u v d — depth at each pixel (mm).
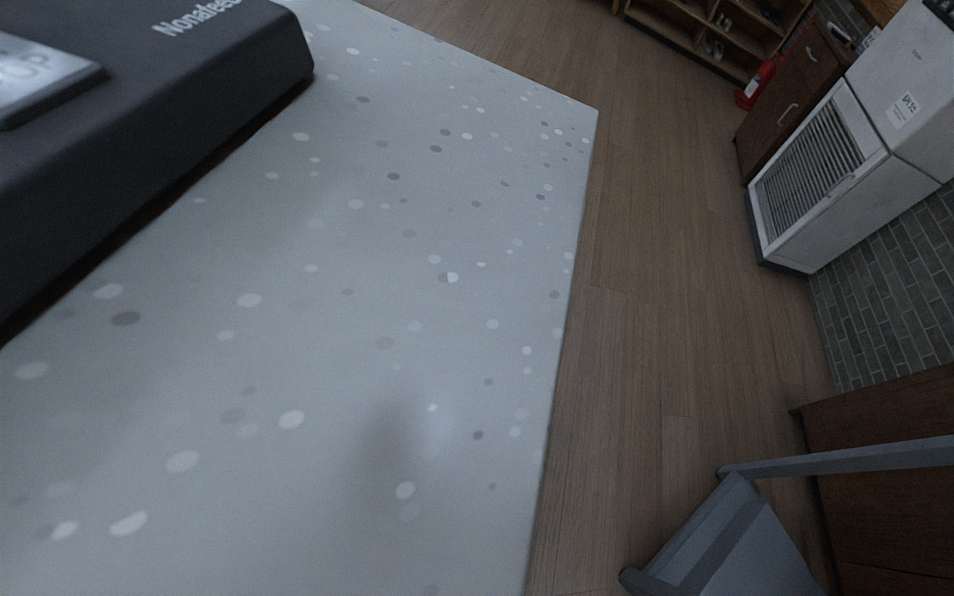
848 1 2150
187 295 129
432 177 200
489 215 205
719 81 2860
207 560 103
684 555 836
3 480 94
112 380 111
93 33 125
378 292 158
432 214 189
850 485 1087
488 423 153
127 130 120
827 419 1215
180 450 110
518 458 152
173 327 123
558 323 192
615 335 1216
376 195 180
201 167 150
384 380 143
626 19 2552
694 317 1432
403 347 152
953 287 1274
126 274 124
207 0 152
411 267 170
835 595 1121
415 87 227
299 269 149
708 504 938
